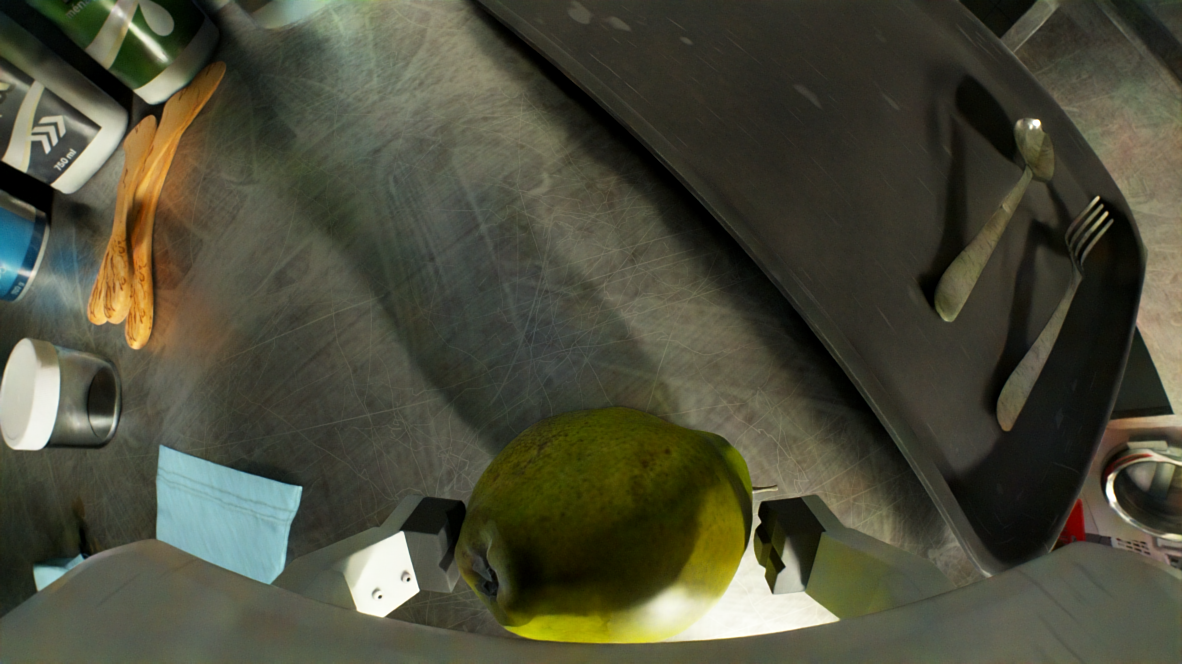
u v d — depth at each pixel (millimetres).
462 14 191
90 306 124
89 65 155
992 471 132
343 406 143
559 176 164
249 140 174
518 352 148
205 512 129
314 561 62
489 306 152
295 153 170
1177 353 400
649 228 159
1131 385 638
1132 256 146
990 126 177
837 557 69
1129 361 687
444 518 84
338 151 170
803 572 75
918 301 150
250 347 148
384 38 188
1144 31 359
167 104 173
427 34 187
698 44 180
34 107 109
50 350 101
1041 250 158
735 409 144
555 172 165
